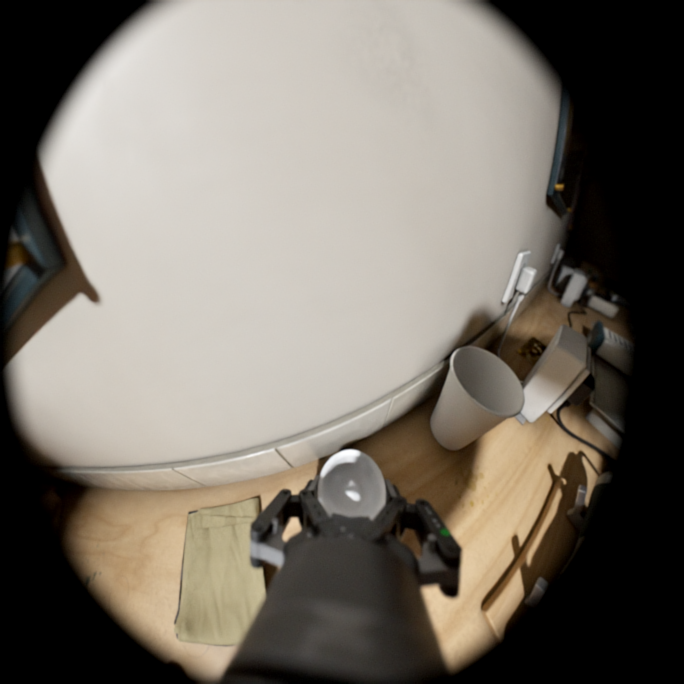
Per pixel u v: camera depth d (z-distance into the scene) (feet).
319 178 0.189
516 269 0.495
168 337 0.220
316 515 0.256
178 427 0.326
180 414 0.307
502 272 0.479
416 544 0.305
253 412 0.373
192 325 0.227
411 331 0.412
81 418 0.198
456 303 0.434
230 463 0.437
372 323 0.348
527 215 0.369
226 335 0.257
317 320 0.300
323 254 0.244
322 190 0.198
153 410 0.276
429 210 0.254
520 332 0.827
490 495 0.311
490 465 0.383
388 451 0.579
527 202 0.331
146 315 0.189
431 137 0.183
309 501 0.305
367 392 0.487
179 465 0.396
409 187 0.223
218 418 0.350
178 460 0.404
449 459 0.472
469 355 0.493
